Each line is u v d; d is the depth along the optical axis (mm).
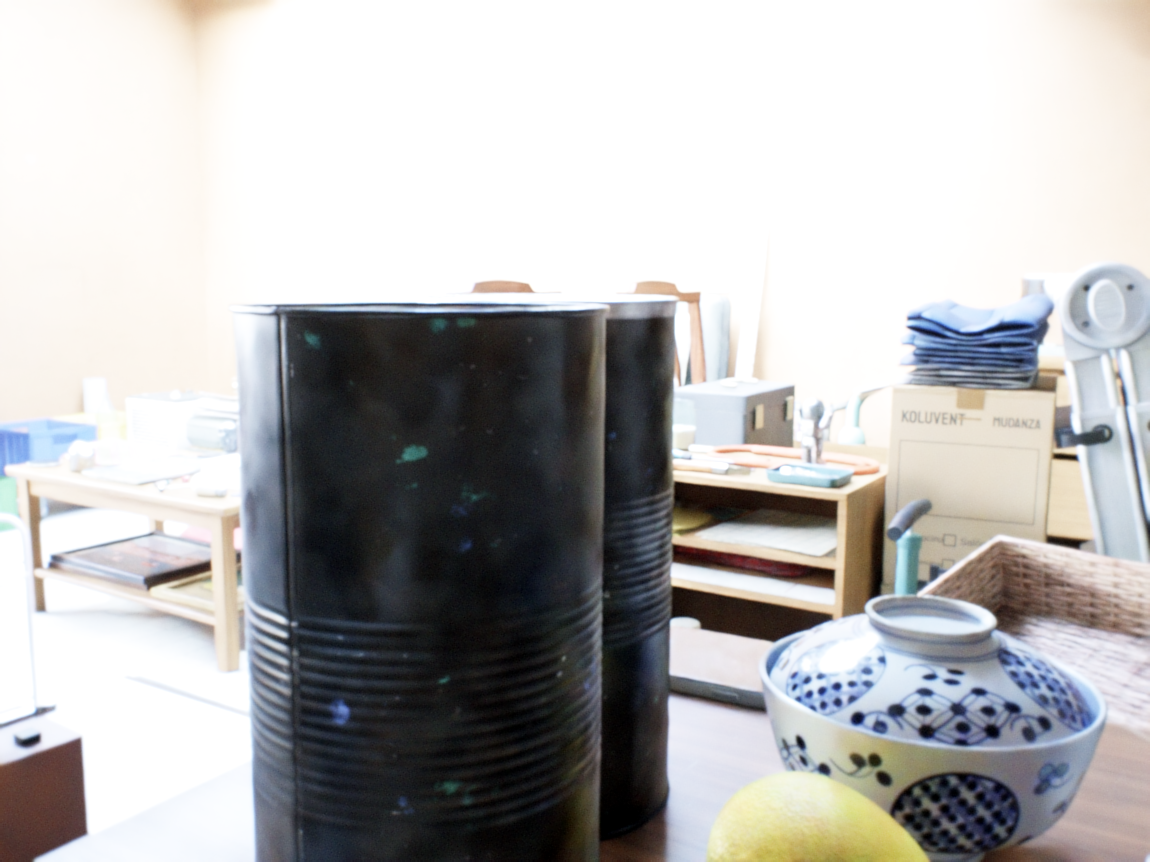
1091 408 1843
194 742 764
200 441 4010
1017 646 381
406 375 242
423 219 4474
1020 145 3189
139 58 4872
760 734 488
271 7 4805
